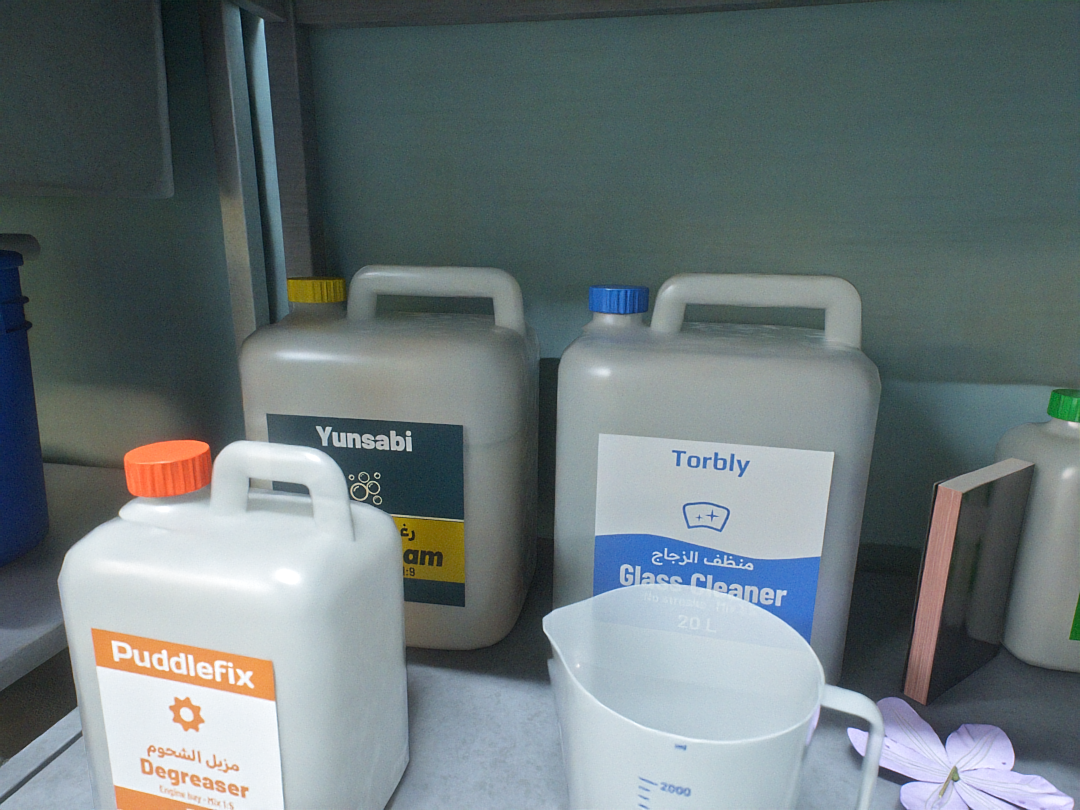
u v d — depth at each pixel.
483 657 0.679
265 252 0.975
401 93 0.882
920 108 0.774
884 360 0.846
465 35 0.850
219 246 0.987
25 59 0.632
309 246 0.875
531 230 0.892
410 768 0.540
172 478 0.438
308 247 0.875
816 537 0.574
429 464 0.630
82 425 1.112
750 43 0.791
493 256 0.911
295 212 0.867
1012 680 0.665
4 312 0.747
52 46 0.656
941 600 0.599
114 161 0.735
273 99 0.837
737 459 0.573
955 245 0.800
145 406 1.080
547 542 0.933
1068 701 0.638
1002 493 0.619
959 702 0.631
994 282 0.802
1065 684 0.662
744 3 0.721
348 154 0.916
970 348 0.824
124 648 0.417
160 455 0.446
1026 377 0.820
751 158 0.819
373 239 0.938
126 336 1.055
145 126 0.772
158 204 0.989
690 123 0.823
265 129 0.930
